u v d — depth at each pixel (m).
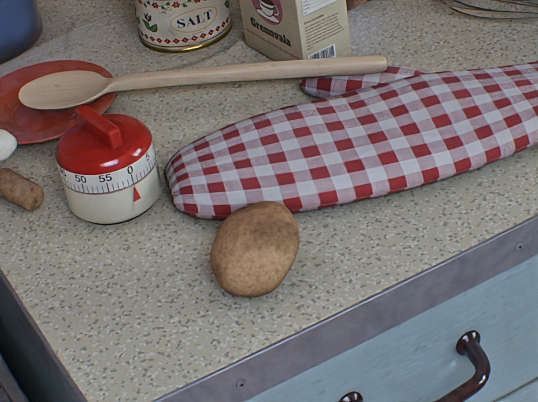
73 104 0.988
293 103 0.988
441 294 0.827
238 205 0.861
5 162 0.974
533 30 1.033
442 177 0.869
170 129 0.981
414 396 0.910
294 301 0.804
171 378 0.761
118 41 1.104
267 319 0.793
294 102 0.989
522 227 0.836
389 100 0.926
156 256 0.858
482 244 0.824
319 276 0.820
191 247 0.861
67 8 1.169
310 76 0.970
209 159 0.892
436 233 0.840
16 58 1.105
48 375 0.845
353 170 0.869
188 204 0.872
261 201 0.819
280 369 0.785
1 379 0.807
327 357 0.801
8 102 1.027
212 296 0.817
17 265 0.868
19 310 0.840
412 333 0.875
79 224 0.897
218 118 0.985
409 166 0.868
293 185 0.864
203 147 0.907
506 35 1.032
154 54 1.078
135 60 1.074
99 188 0.867
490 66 0.996
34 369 0.901
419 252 0.826
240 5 1.045
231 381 0.769
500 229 0.834
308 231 0.859
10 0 1.076
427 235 0.839
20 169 0.963
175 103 1.010
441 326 0.887
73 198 0.884
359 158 0.876
